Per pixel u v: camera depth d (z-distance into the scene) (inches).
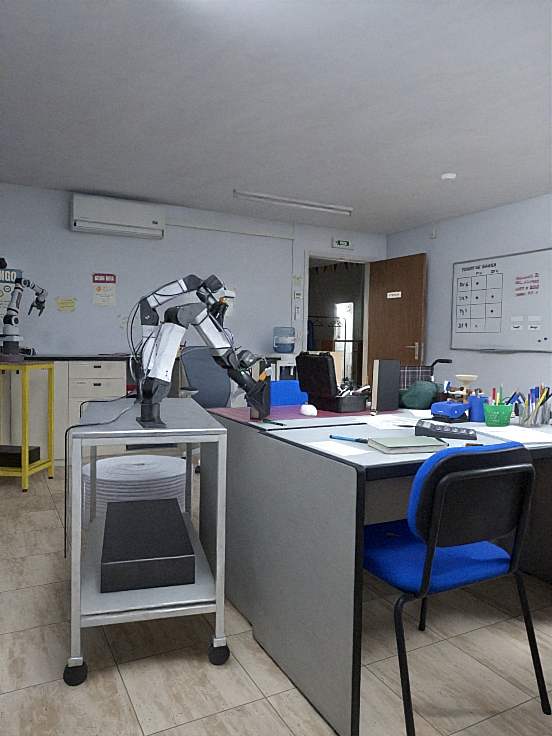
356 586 55.04
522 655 73.41
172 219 211.60
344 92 113.12
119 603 67.92
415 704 63.03
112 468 123.34
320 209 203.09
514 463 58.56
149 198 201.49
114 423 71.63
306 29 90.56
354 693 55.47
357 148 145.59
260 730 58.36
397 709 62.11
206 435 68.24
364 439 70.43
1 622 79.38
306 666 63.23
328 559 59.11
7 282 185.78
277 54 98.62
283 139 140.10
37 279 190.13
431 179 171.79
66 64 103.66
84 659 70.63
